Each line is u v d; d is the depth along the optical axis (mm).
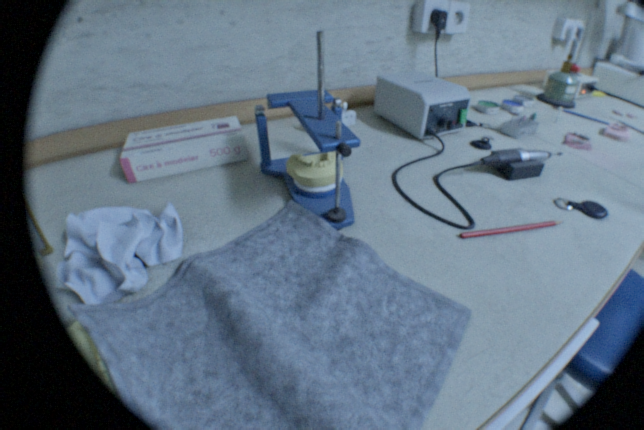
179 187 404
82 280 232
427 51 779
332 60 655
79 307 175
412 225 358
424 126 551
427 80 617
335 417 159
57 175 410
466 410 185
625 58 1257
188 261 272
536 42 1012
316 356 214
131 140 432
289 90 638
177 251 286
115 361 157
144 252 263
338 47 647
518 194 425
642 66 939
